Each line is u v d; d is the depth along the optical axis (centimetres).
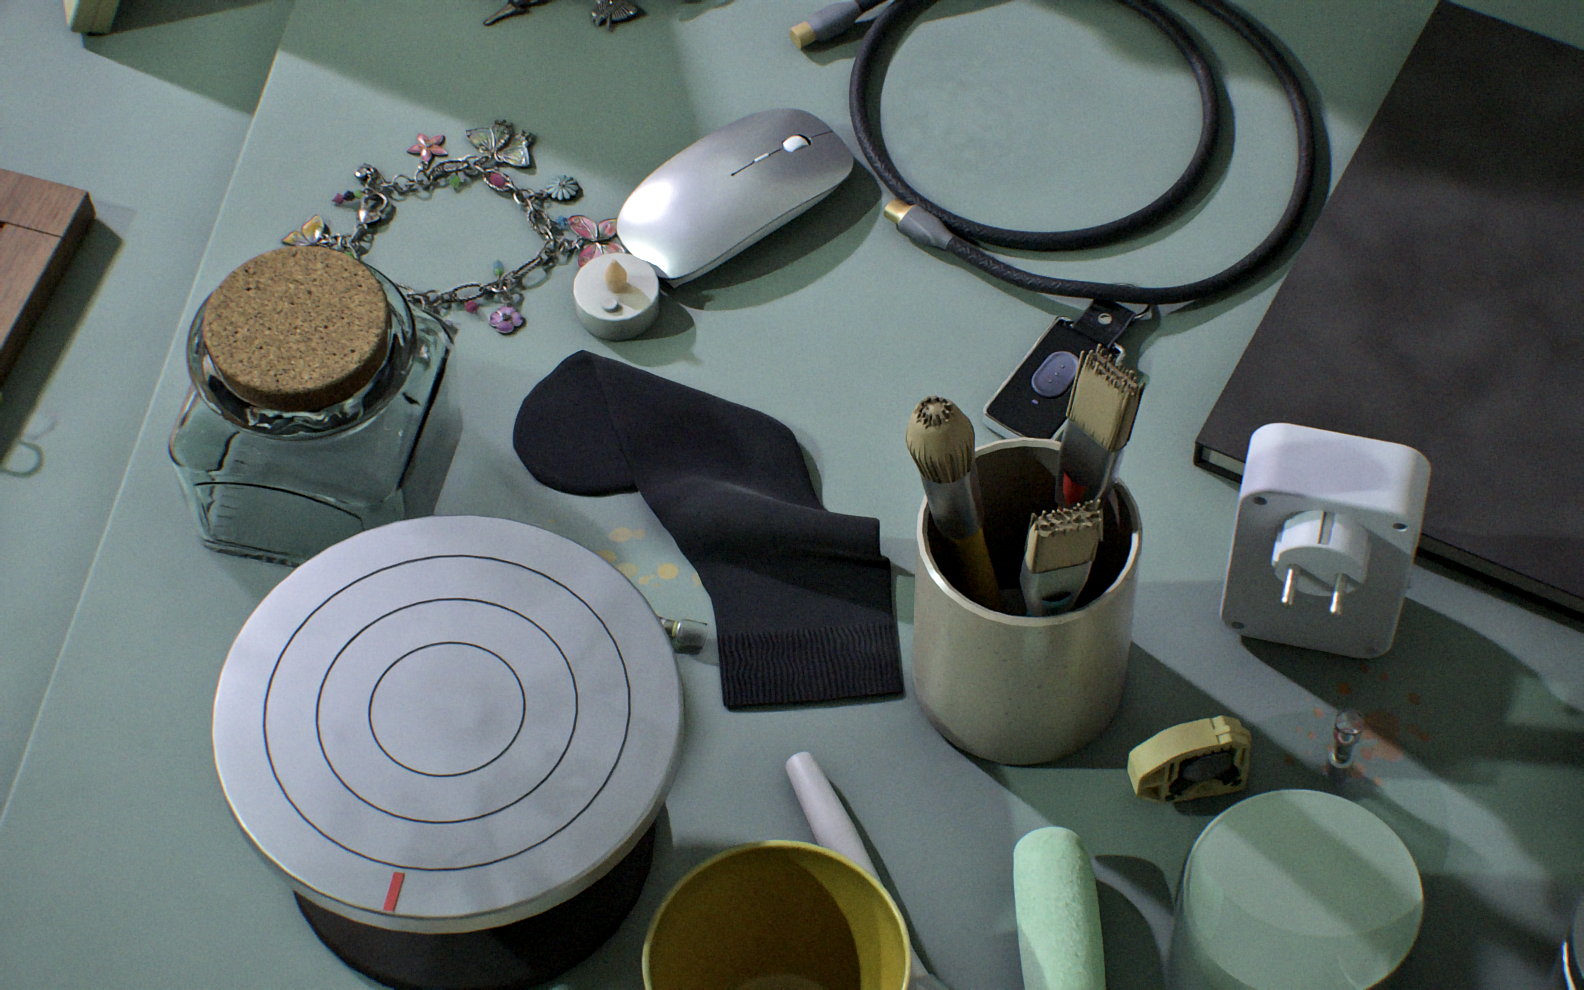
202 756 150.5
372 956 144.3
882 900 139.0
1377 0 172.0
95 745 150.8
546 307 162.8
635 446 157.6
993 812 148.6
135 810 149.1
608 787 137.7
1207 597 154.1
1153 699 151.4
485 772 138.1
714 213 162.6
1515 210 162.8
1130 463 157.8
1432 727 150.5
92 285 169.4
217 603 154.5
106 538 156.4
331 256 149.0
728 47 170.9
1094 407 139.2
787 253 164.3
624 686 140.1
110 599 154.7
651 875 147.2
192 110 175.0
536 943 144.3
